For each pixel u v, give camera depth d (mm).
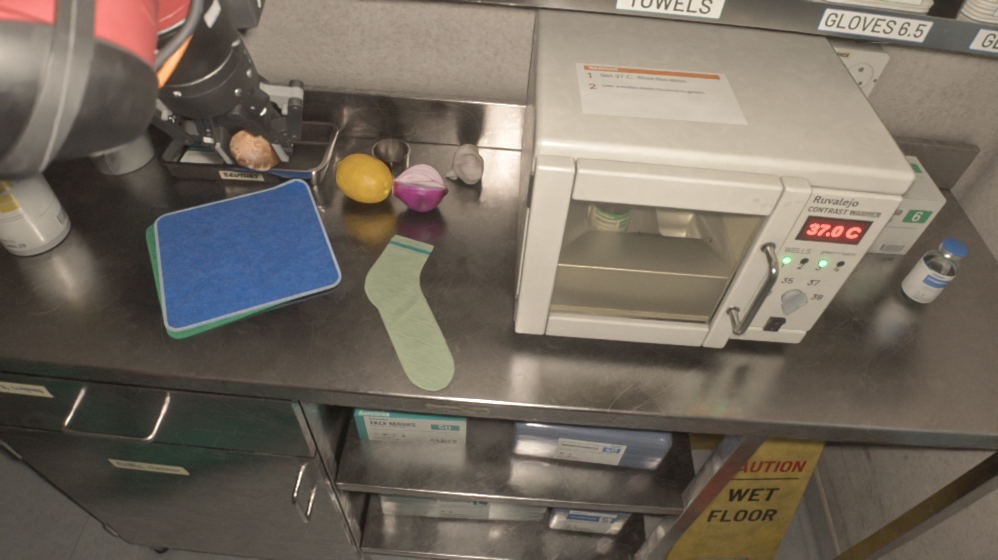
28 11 216
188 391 745
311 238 871
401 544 1265
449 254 871
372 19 907
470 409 728
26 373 747
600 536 1297
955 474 1051
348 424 1091
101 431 851
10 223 778
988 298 871
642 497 1003
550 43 690
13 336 737
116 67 243
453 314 800
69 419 790
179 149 973
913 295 843
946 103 947
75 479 1012
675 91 635
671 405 725
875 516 1268
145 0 264
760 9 603
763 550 1410
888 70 913
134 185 936
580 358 764
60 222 838
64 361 718
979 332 825
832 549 1411
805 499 1559
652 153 567
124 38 249
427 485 999
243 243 858
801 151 576
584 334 745
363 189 884
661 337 740
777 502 1303
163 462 920
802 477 1257
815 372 767
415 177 908
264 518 1084
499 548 1270
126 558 1387
